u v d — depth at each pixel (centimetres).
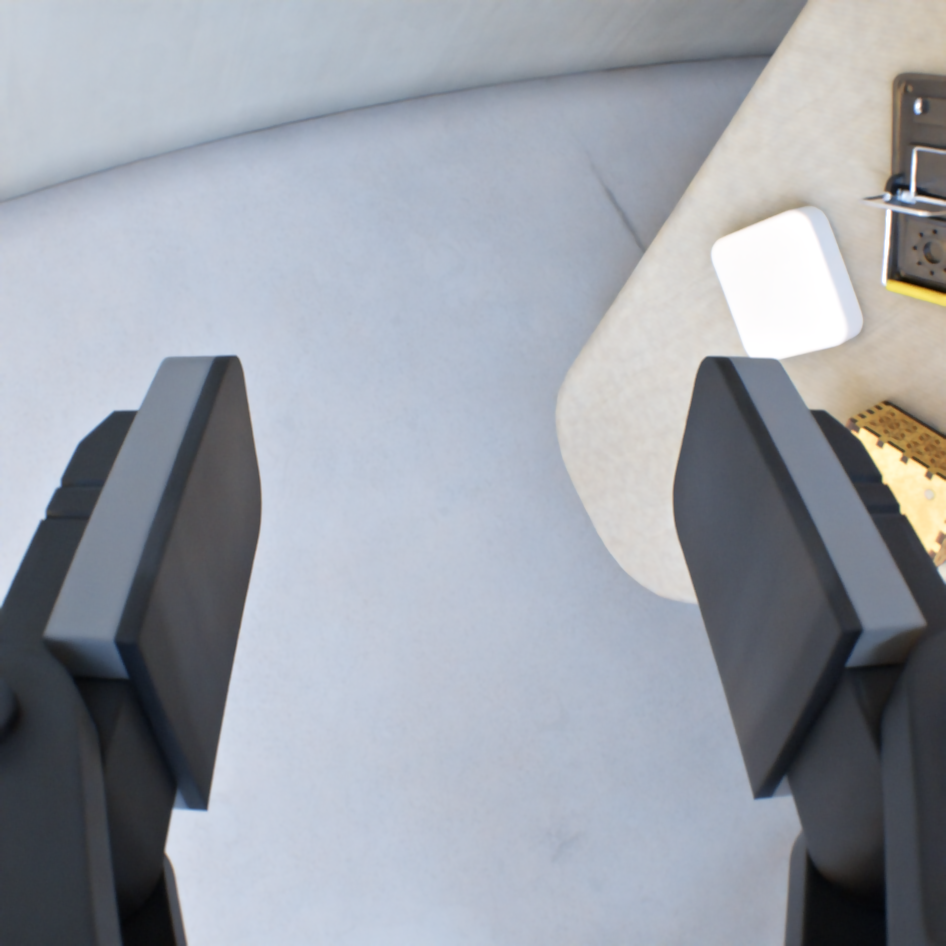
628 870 67.8
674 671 74.7
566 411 60.9
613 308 52.8
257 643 61.6
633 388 53.8
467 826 63.8
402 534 68.3
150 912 5.3
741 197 40.7
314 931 57.1
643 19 83.3
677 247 45.9
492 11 70.5
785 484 6.3
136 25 51.0
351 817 60.7
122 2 48.0
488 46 76.5
